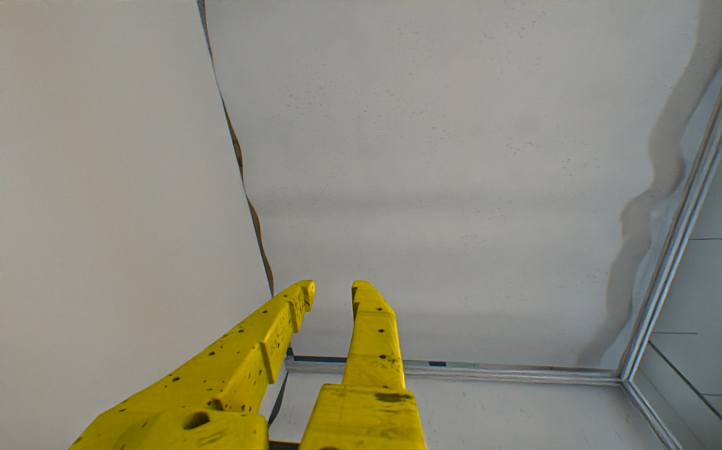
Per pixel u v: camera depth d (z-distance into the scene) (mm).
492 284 666
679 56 450
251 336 89
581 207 575
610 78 474
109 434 58
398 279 693
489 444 628
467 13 463
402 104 526
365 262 684
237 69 526
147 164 387
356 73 507
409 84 508
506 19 460
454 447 626
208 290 498
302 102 542
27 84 265
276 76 522
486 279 664
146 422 55
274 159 605
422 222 629
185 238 450
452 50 480
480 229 616
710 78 460
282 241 681
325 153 590
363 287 112
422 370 750
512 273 650
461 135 545
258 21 502
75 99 304
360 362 79
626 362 665
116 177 345
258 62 519
